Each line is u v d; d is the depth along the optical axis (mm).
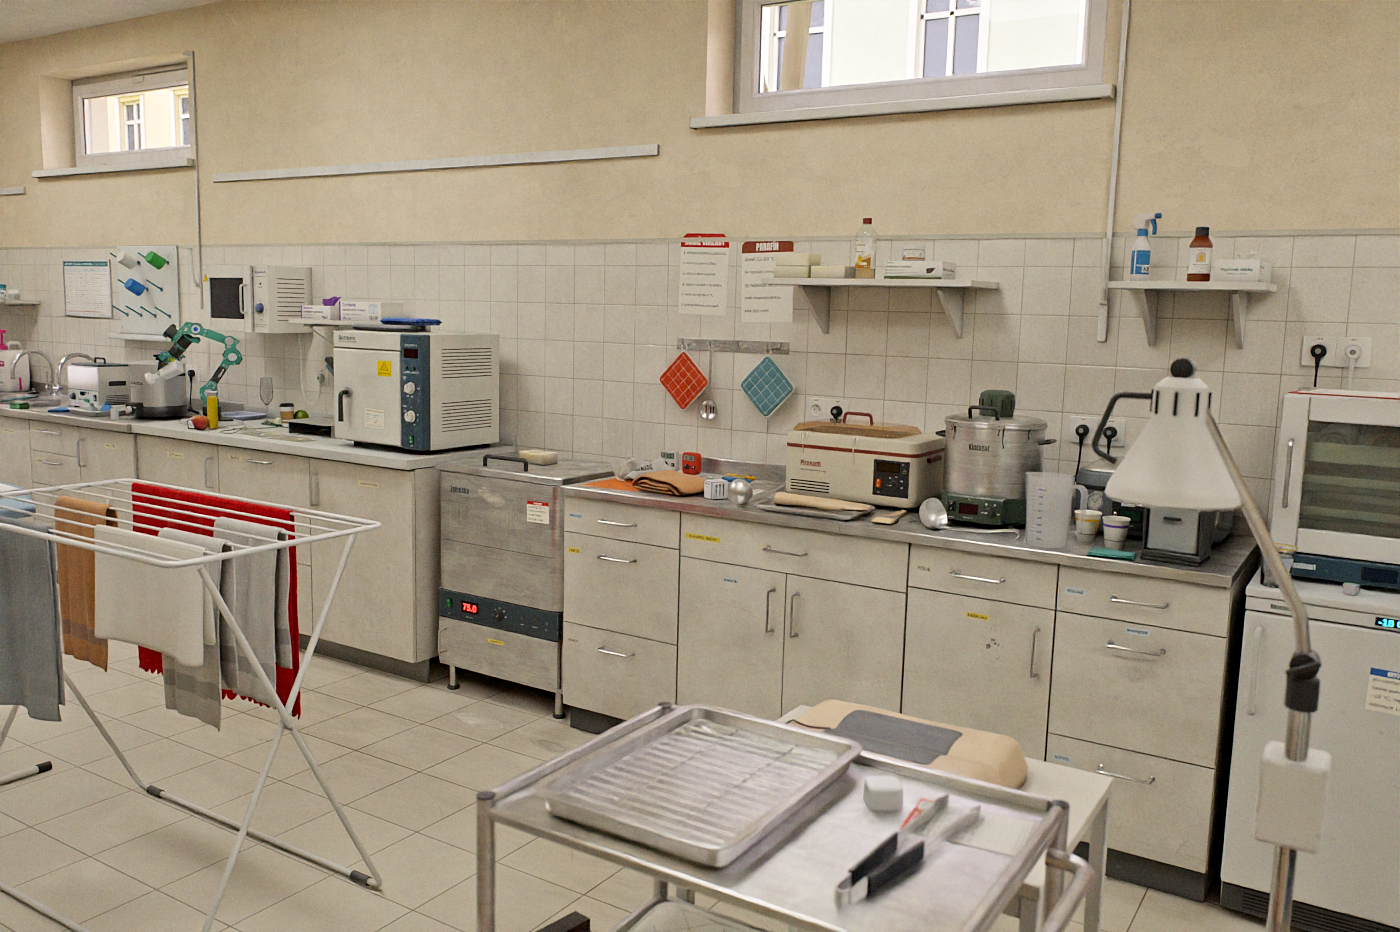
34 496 5725
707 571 3590
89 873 2927
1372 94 3009
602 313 4450
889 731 1917
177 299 5906
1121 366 3422
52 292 6568
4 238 6792
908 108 3650
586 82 4379
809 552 3386
